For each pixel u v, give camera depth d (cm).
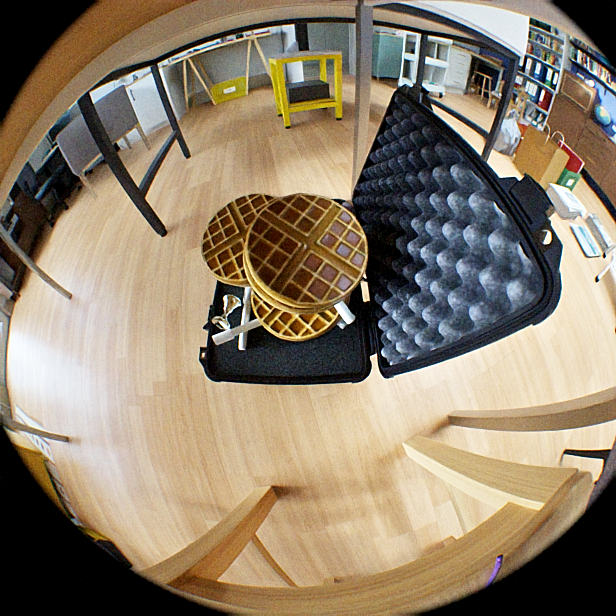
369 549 21.6
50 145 97.6
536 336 47.0
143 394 43.9
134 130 153.5
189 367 49.2
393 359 32.0
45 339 47.6
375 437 40.0
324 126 115.2
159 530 17.3
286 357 39.4
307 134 109.6
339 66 87.9
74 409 34.5
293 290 28.5
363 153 58.3
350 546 22.8
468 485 13.4
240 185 86.8
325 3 20.7
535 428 14.9
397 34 148.7
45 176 108.4
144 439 36.5
